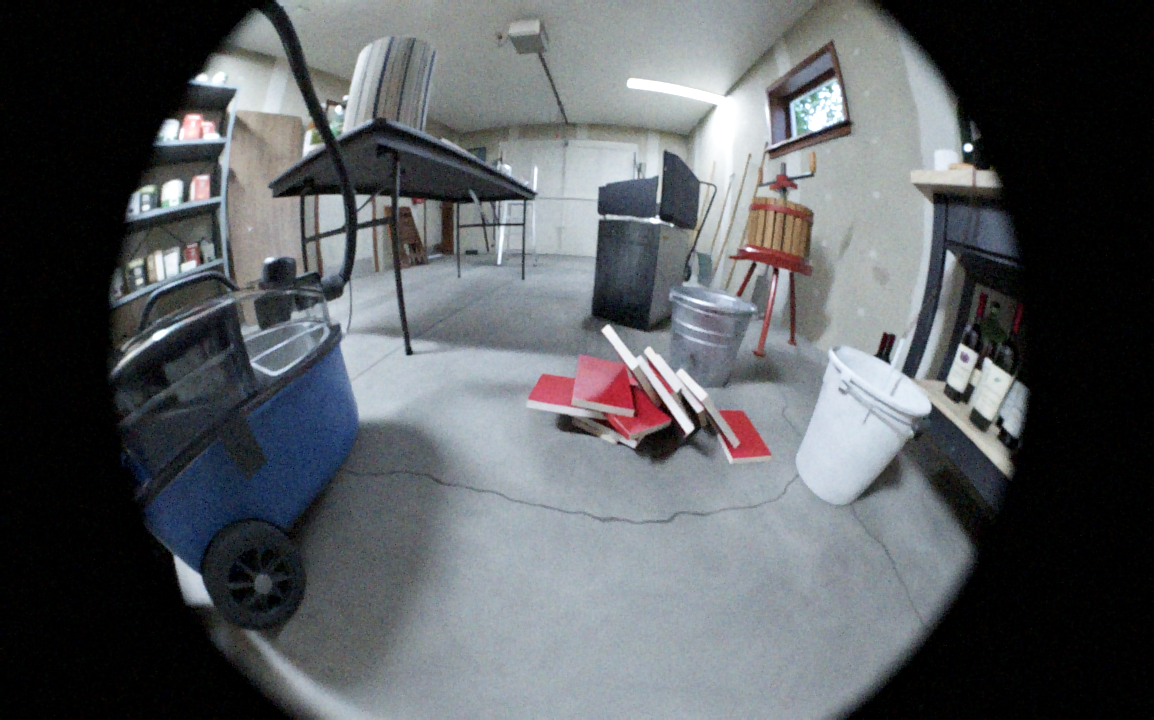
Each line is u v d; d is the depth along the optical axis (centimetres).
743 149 184.5
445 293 170.7
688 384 49.1
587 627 21.3
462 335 103.8
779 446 50.3
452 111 287.4
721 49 114.1
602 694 12.4
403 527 31.2
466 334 105.0
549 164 403.6
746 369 88.2
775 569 24.2
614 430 53.4
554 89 243.8
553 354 92.4
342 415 32.9
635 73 194.6
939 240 16.9
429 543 30.0
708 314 64.5
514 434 55.2
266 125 67.4
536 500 40.4
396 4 54.7
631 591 26.0
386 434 49.6
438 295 165.4
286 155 101.7
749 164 180.1
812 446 38.7
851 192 74.0
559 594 25.7
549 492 42.1
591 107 299.9
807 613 15.0
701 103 229.5
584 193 418.6
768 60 94.5
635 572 28.7
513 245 468.7
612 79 215.0
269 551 12.3
